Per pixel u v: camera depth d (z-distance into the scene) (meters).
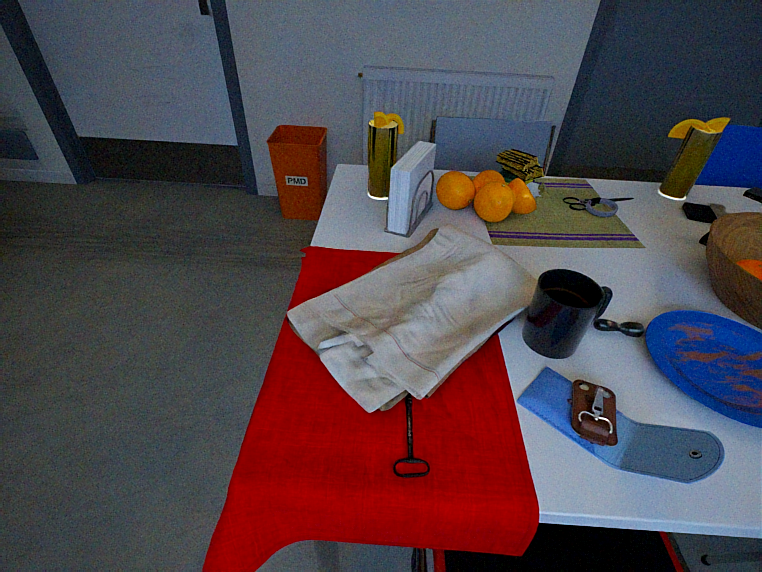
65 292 1.711
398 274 0.642
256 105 2.094
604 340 0.589
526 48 1.871
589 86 2.019
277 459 0.433
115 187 2.418
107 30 1.971
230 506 0.409
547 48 1.867
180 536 1.038
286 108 2.096
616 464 0.443
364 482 0.417
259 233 2.105
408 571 1.000
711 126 0.854
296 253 1.985
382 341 0.508
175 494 1.115
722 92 2.006
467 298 0.591
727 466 0.450
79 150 2.343
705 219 0.858
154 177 2.457
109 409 1.304
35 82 2.068
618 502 0.416
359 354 0.520
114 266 1.855
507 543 0.428
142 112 2.214
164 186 2.451
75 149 2.320
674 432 0.448
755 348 0.571
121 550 1.010
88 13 1.930
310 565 1.001
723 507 0.416
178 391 1.365
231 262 1.911
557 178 0.998
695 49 1.897
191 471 1.164
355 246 0.745
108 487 1.122
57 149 2.304
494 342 0.576
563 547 0.649
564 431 0.472
